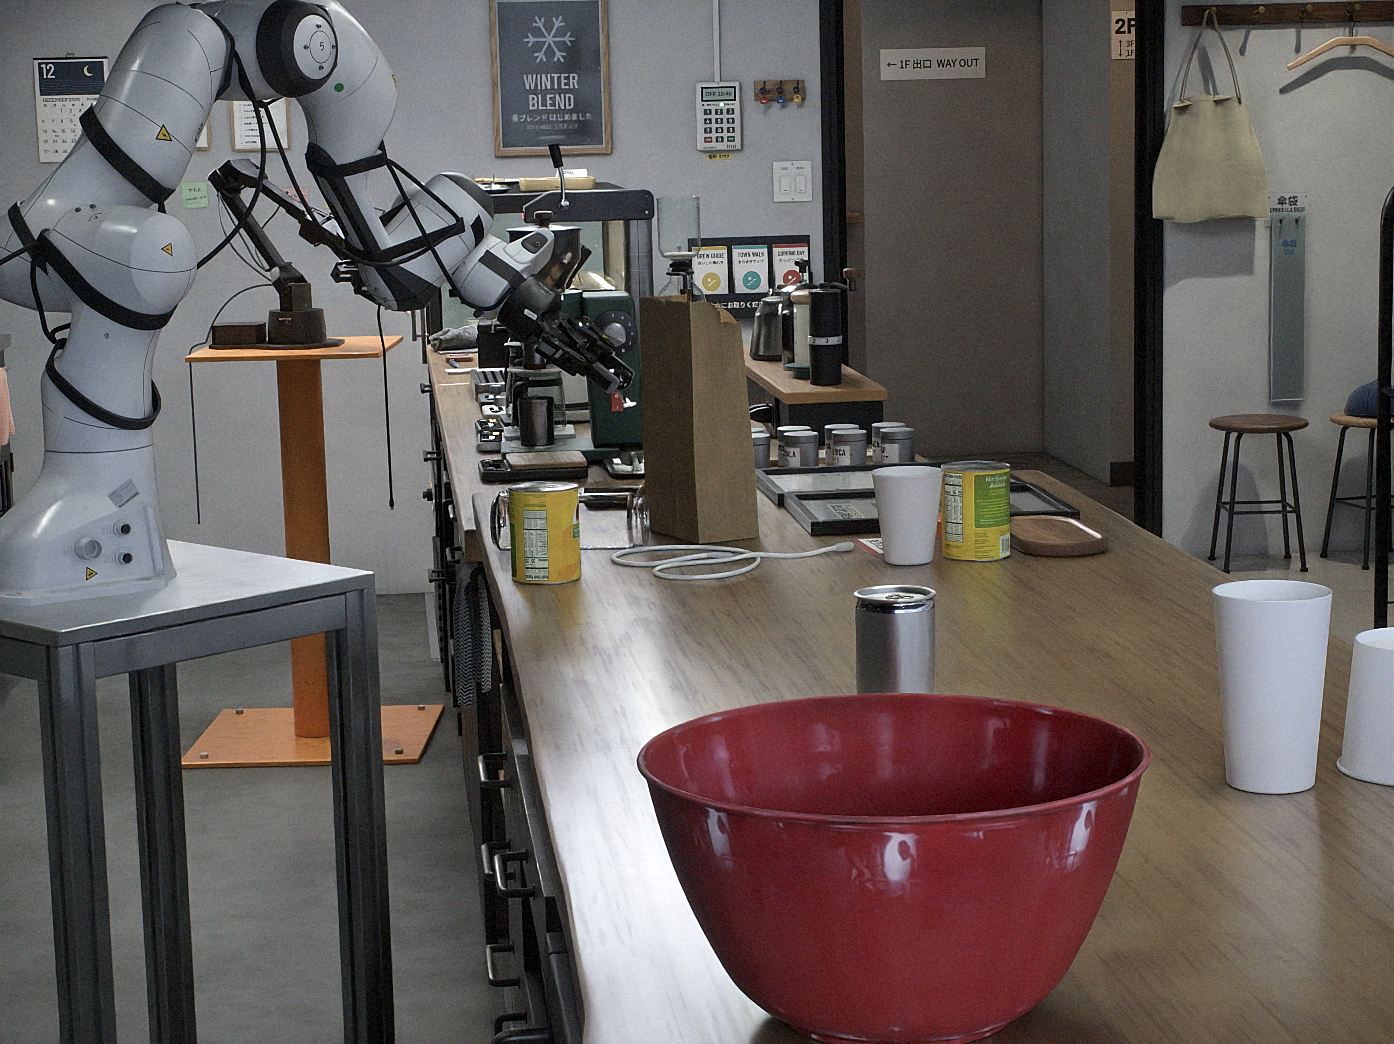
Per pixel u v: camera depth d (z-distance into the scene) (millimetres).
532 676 2430
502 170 7970
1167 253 8244
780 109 8005
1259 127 8216
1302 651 1942
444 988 4504
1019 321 10817
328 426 8027
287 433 6149
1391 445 8422
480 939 4761
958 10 10595
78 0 7754
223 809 5686
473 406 5030
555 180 6384
